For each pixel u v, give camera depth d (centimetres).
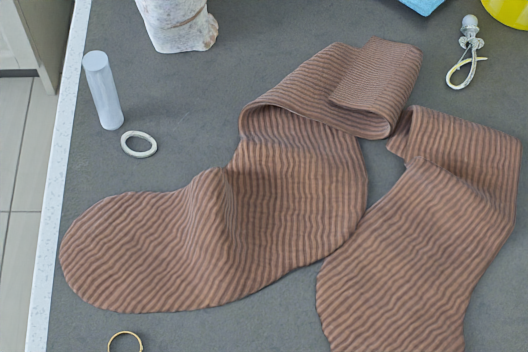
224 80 47.1
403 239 41.3
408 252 40.8
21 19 111.8
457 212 41.6
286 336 38.6
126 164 43.5
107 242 40.1
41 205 123.6
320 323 39.0
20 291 115.4
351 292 39.5
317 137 44.7
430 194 42.0
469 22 49.3
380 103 44.0
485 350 38.6
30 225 121.5
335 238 41.1
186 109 45.8
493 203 41.7
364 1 51.4
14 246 119.4
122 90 46.3
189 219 40.5
